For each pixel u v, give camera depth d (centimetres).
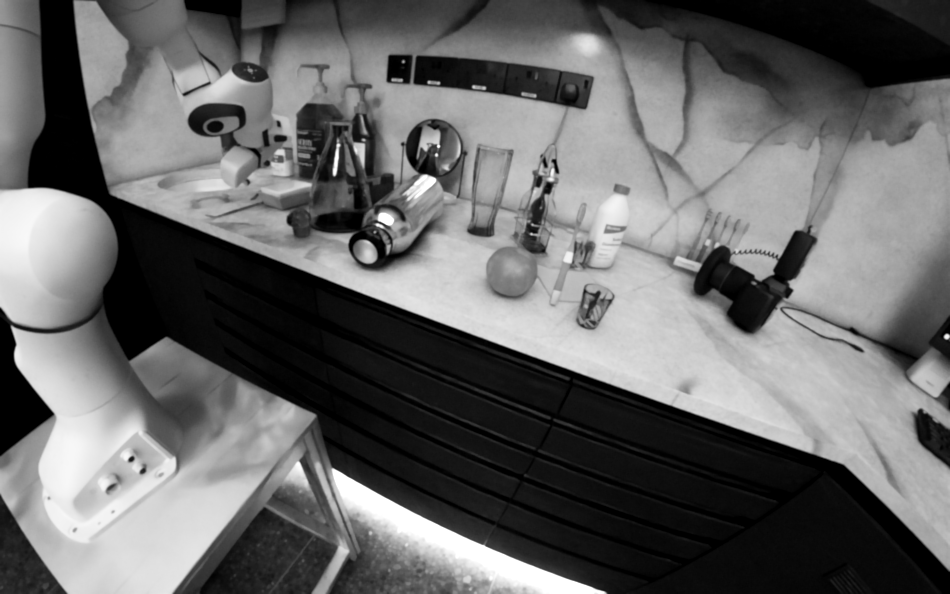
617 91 70.9
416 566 91.1
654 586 67.9
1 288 15.0
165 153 94.1
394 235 53.1
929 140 42.1
